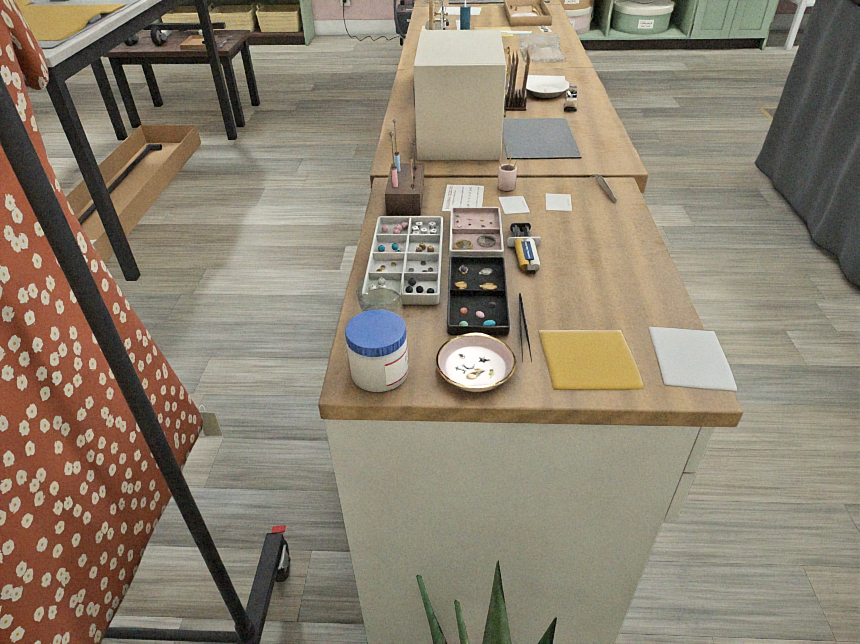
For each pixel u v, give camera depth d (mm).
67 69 2076
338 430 786
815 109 2622
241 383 2040
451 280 916
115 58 3515
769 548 1544
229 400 1982
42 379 764
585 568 974
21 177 594
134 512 988
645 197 2953
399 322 732
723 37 4612
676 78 4241
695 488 1685
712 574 1495
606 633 1114
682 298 877
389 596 1062
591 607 1054
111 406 909
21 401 732
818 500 1647
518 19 2000
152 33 3480
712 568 1507
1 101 551
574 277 923
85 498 855
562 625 1102
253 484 1729
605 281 913
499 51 1184
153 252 2676
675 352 789
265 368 2094
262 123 3785
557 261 956
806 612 1420
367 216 1078
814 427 1840
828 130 2498
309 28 5073
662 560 1526
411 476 841
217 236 2767
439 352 775
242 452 1817
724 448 1789
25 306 727
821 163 2550
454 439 787
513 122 1382
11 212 707
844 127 2419
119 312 927
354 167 3280
